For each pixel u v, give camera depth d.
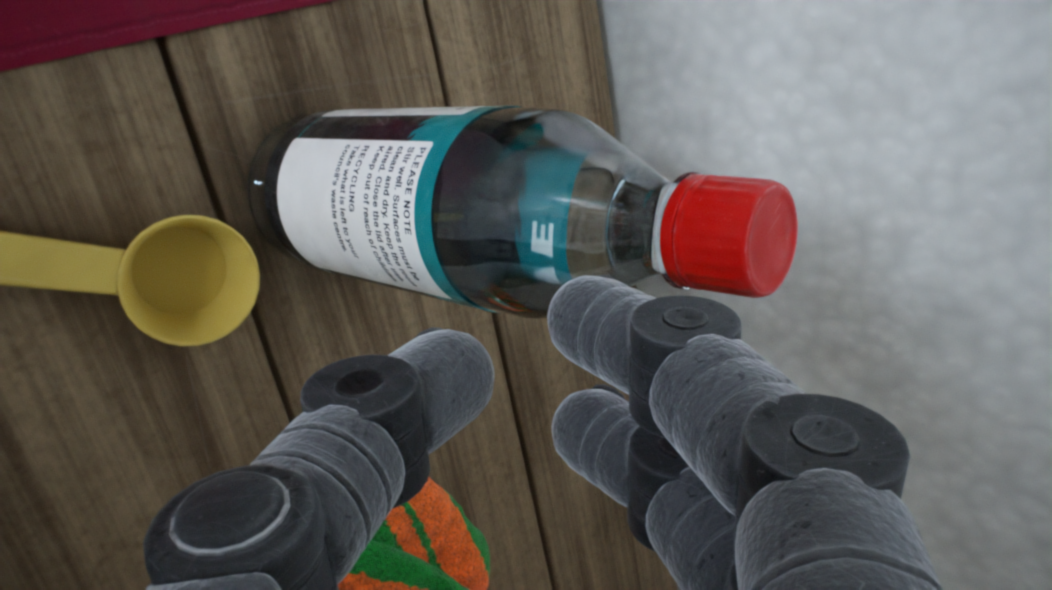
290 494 0.126
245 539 0.116
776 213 0.216
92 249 0.290
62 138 0.301
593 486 0.591
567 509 0.572
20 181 0.293
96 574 0.334
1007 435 0.454
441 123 0.276
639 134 0.551
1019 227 0.405
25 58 0.288
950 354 0.458
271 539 0.117
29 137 0.293
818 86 0.448
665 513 0.150
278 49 0.360
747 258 0.207
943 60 0.398
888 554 0.092
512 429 0.516
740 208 0.207
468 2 0.436
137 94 0.318
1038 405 0.434
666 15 0.498
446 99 0.440
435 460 0.470
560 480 0.561
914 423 0.493
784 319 0.529
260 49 0.354
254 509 0.119
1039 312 0.415
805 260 0.500
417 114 0.295
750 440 0.113
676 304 0.154
